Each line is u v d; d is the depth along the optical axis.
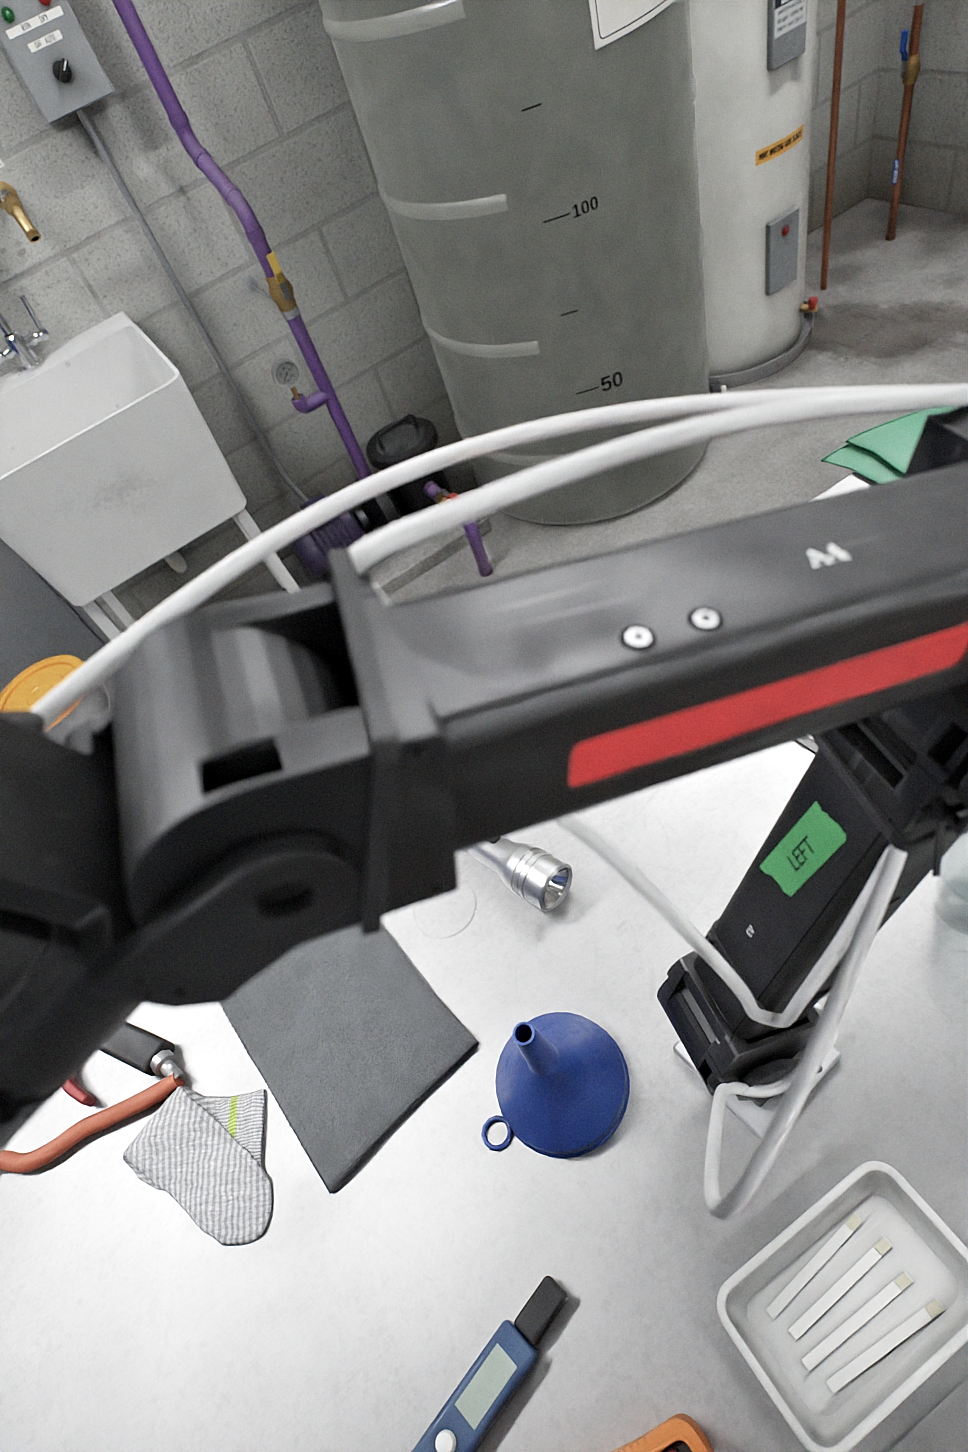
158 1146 0.616
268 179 1.999
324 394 2.079
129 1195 0.618
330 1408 0.503
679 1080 0.561
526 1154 0.560
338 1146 0.590
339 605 0.186
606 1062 0.555
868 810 0.292
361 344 2.369
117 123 1.786
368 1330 0.522
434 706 0.169
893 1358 0.444
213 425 2.285
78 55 1.631
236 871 0.154
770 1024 0.387
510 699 0.170
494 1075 0.598
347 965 0.679
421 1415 0.489
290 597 0.187
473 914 0.683
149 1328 0.559
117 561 1.826
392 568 2.391
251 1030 0.669
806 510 0.218
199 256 2.020
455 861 0.190
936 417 0.243
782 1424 0.443
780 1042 0.427
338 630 0.192
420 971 0.664
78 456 1.640
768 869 0.369
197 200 1.948
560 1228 0.527
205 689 0.166
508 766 0.178
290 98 1.924
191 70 1.798
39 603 2.330
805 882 0.348
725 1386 0.459
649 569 0.201
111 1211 0.615
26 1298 0.593
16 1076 0.186
